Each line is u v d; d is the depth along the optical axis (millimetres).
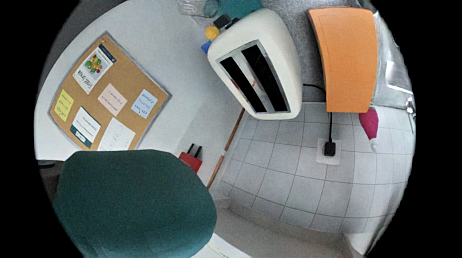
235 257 106
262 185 336
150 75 604
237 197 356
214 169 500
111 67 401
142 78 572
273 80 266
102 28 248
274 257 95
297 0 123
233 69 241
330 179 215
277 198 283
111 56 379
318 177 243
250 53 192
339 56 116
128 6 312
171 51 696
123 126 512
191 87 867
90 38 206
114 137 469
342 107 196
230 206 357
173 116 777
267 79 240
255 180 360
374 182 95
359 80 114
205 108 878
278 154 366
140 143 594
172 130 778
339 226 114
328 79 172
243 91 266
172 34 668
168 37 651
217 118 710
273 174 336
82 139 298
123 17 333
